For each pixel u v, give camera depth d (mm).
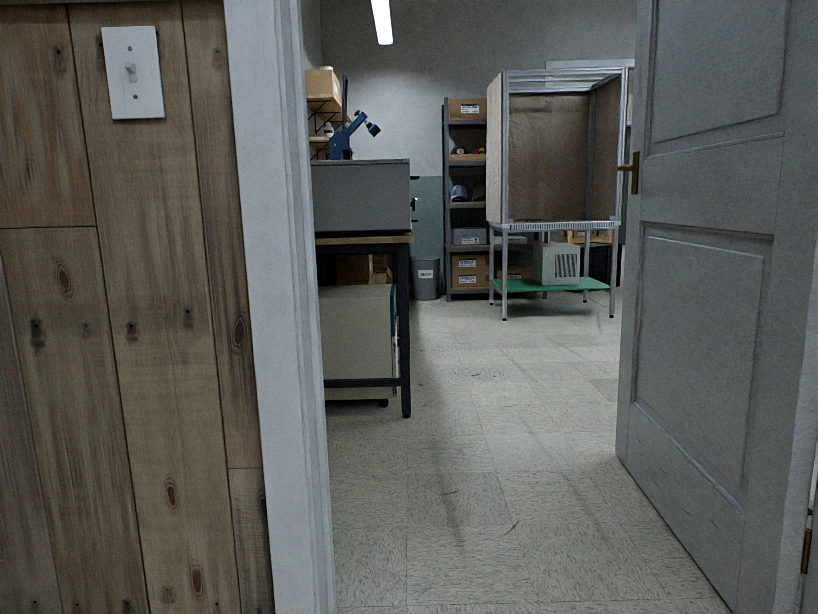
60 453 831
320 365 883
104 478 839
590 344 3394
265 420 806
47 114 735
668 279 1508
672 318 1488
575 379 2763
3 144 742
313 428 866
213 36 717
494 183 4138
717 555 1262
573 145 4485
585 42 4854
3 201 757
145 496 847
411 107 4957
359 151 5031
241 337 796
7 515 853
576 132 4466
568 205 4583
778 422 1030
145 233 768
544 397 2530
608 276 5331
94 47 720
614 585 1307
